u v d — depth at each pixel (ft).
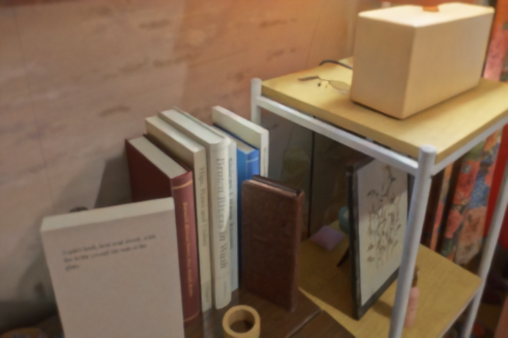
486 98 2.332
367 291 2.751
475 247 4.093
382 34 1.967
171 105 2.413
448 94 2.240
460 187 3.507
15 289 2.096
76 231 1.472
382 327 2.644
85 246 1.504
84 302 1.590
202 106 2.567
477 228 3.983
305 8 2.937
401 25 1.879
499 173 4.336
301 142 3.360
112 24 2.046
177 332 1.791
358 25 2.062
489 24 2.322
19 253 2.058
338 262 3.157
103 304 1.620
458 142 1.850
